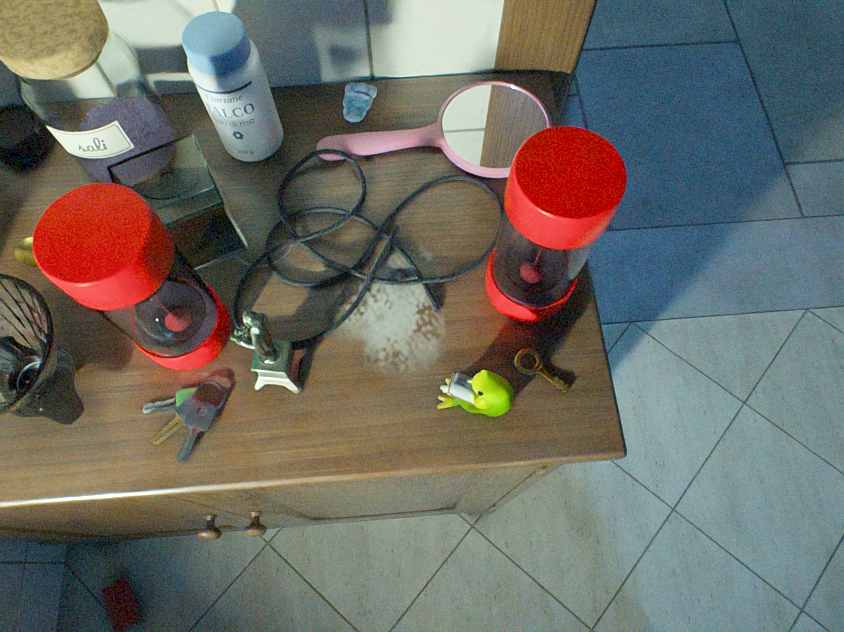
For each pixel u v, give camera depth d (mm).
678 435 1313
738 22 1756
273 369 476
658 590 1200
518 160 385
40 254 361
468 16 568
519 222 397
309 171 586
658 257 1473
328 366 513
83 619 1183
